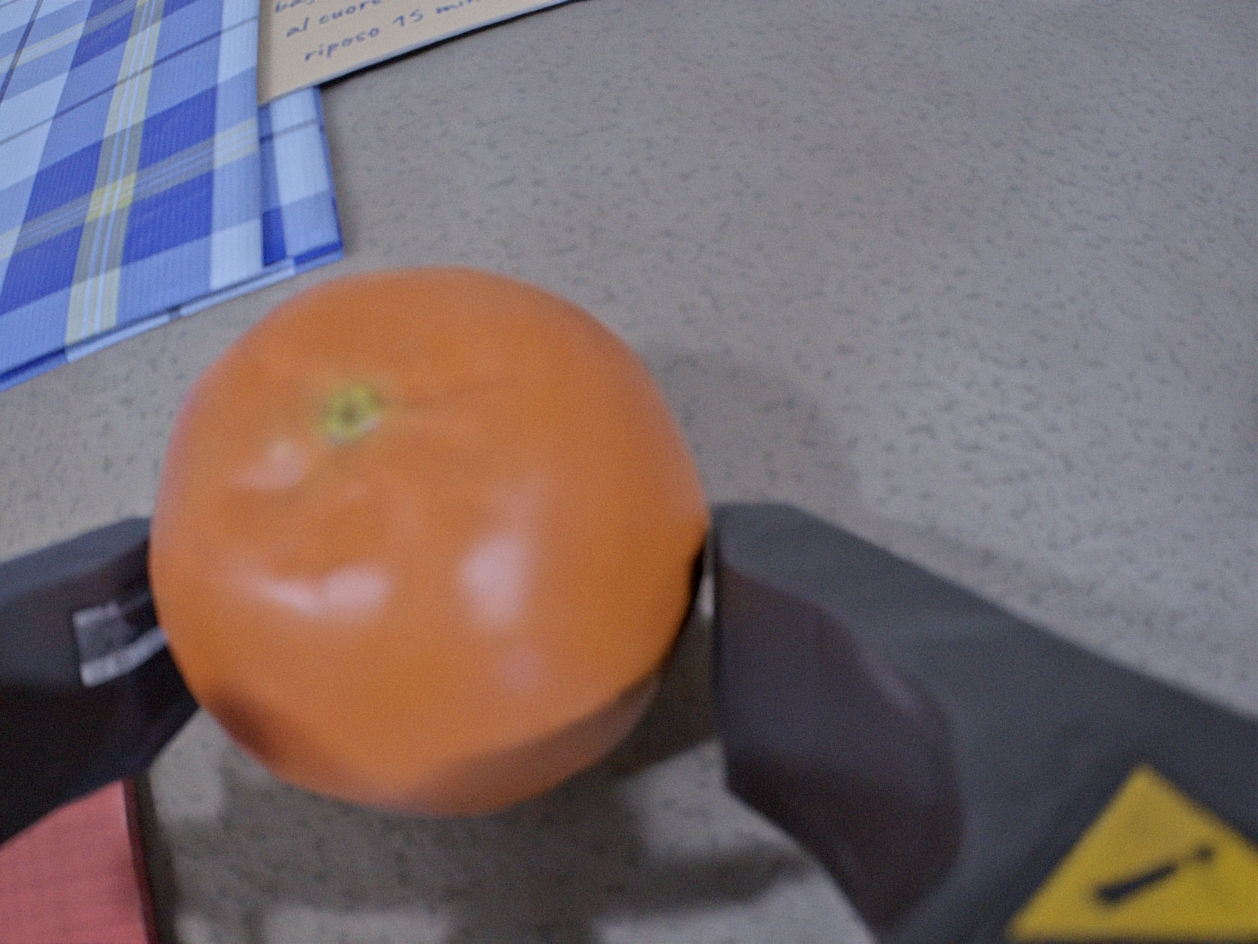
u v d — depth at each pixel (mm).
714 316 149
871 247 156
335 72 186
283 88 184
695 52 190
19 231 170
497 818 109
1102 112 176
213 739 116
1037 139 171
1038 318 146
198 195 166
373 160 177
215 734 116
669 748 113
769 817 82
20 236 169
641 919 102
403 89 189
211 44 194
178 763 114
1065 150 169
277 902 104
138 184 171
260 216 162
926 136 171
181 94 186
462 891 105
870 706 64
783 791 80
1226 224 157
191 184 168
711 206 163
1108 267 151
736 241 158
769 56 188
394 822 110
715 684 97
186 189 167
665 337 147
